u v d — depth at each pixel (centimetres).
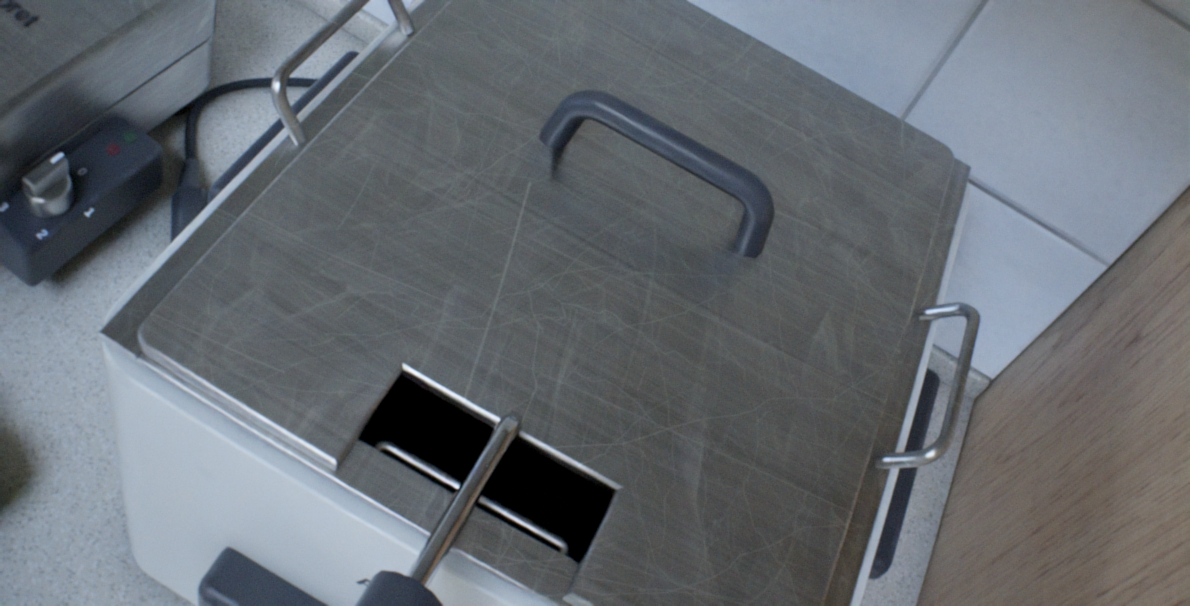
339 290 36.7
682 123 47.8
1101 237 61.0
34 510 47.4
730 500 36.8
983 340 69.2
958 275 66.8
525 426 35.9
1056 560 47.9
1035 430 59.3
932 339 46.3
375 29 72.6
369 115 42.1
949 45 57.5
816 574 36.0
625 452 36.6
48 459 49.2
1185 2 50.8
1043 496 53.3
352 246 38.0
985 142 60.3
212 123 65.3
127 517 43.0
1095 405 53.5
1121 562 42.3
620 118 42.1
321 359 34.9
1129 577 41.0
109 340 33.2
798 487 38.0
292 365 34.4
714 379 39.8
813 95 52.2
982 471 63.5
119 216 56.3
